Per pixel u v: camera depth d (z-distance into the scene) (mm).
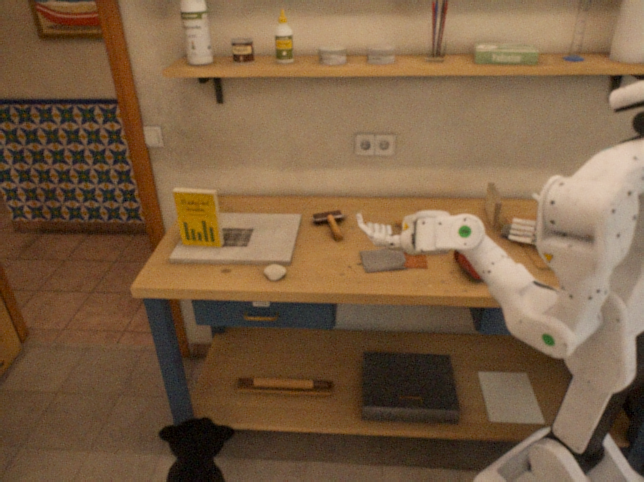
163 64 1917
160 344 1785
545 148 1970
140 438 2223
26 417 2336
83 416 2333
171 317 1782
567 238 992
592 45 1775
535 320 1065
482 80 1861
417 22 1780
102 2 1810
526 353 2293
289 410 2054
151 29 1858
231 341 2407
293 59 1766
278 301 1603
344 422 1997
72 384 2500
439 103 1914
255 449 2162
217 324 1697
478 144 1981
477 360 2264
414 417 1974
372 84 1897
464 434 1937
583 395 1310
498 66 1646
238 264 1714
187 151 2086
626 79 1823
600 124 1908
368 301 1576
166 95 1976
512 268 1139
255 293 1593
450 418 1962
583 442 1356
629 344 1115
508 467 1692
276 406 2072
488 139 1968
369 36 1814
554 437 1447
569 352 1034
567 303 1008
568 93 1861
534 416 1996
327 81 1904
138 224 3710
